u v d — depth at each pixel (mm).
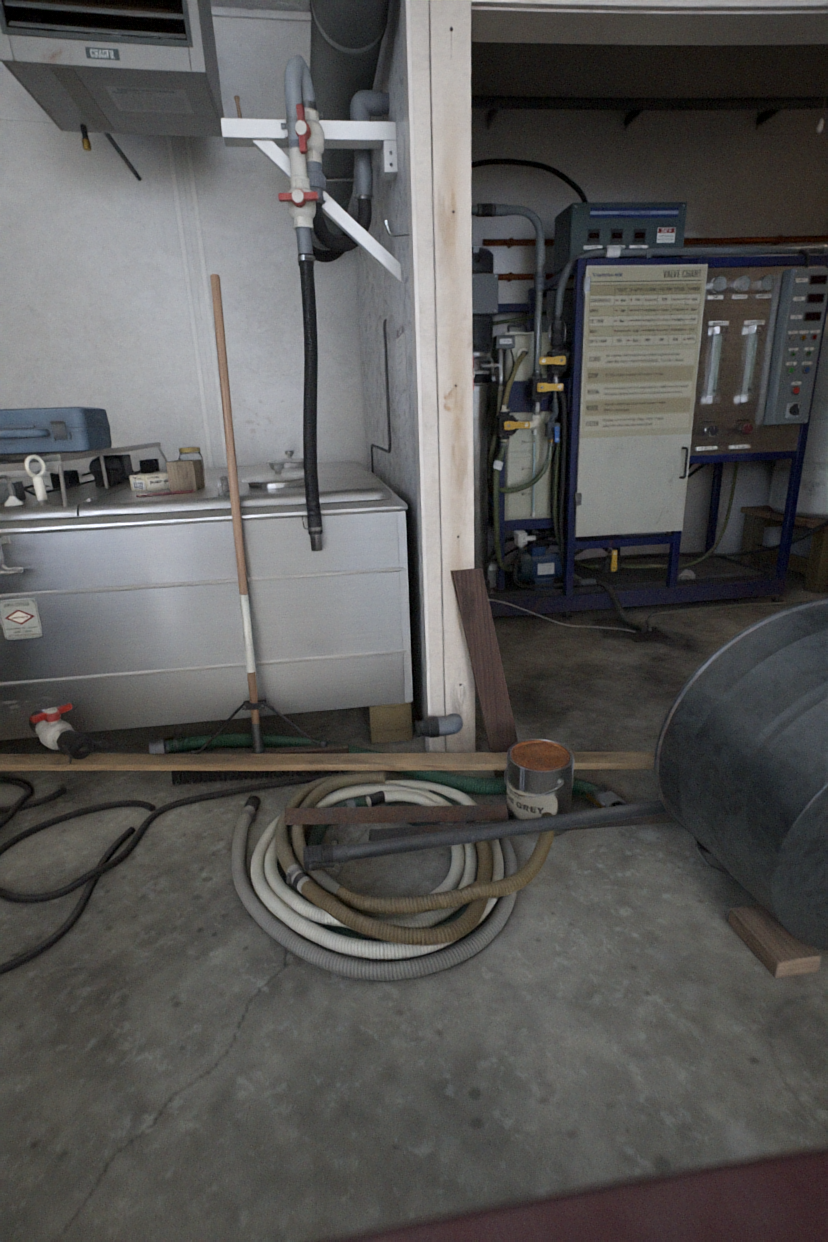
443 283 1587
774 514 3814
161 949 1305
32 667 1867
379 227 2296
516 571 3227
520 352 3047
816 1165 348
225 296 3405
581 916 1351
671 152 3502
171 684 1943
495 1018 1129
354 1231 846
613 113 3407
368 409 3384
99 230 3237
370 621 1972
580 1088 1007
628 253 2836
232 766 1793
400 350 1990
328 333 3531
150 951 1302
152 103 2274
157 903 1433
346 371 3603
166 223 3268
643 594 3301
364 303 3136
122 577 1827
